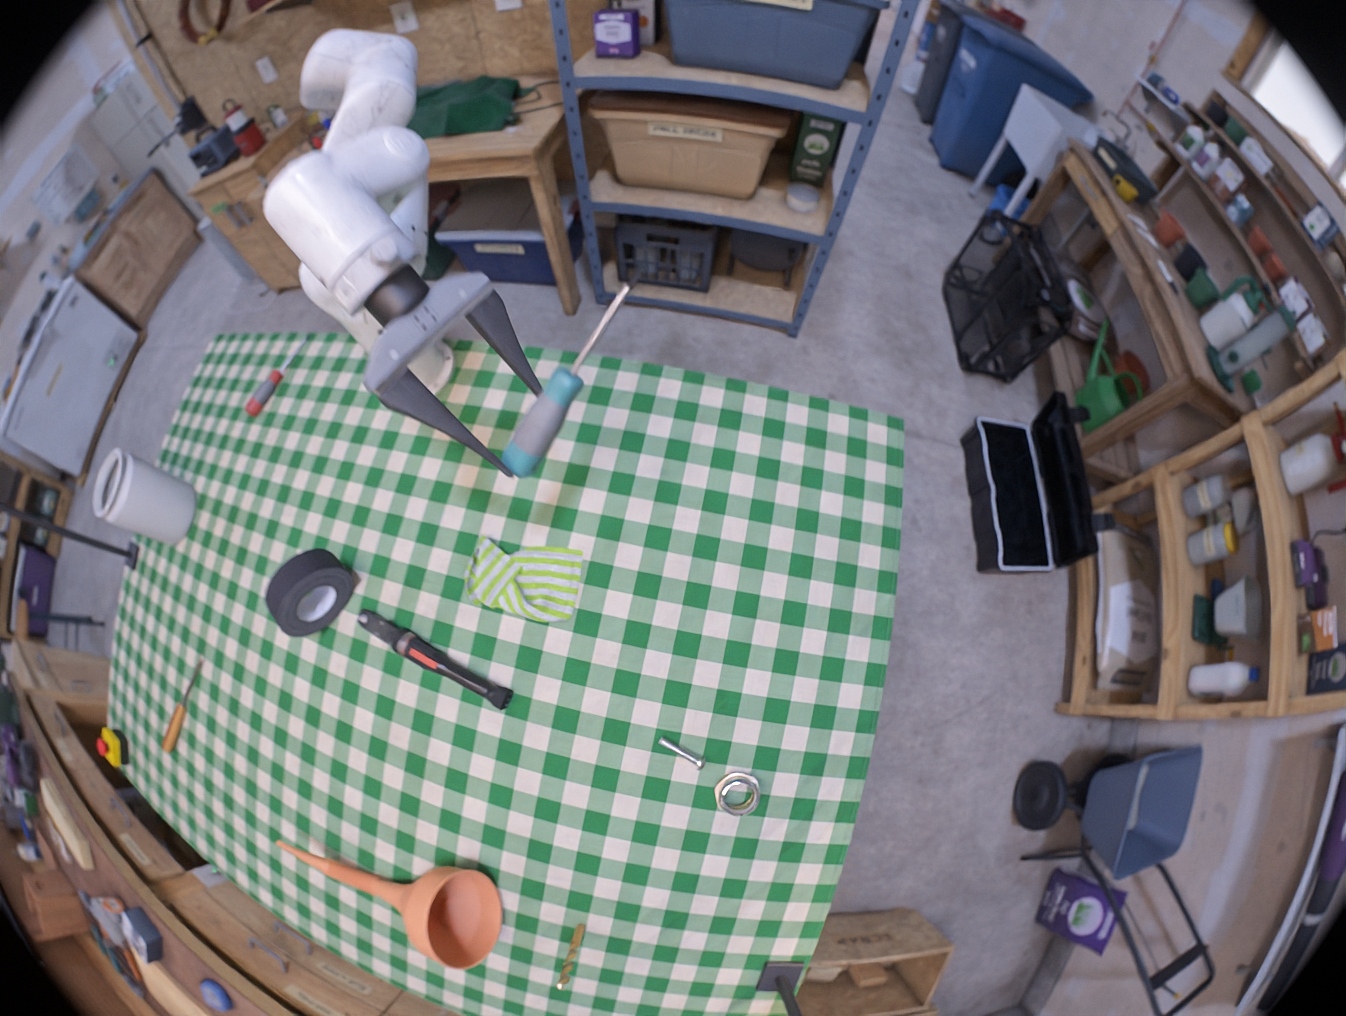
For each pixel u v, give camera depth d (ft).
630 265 5.249
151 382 5.287
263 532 2.034
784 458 2.190
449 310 1.057
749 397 2.280
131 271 4.664
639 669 1.911
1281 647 1.279
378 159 0.813
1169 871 2.000
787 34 2.082
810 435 2.228
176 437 2.213
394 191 0.913
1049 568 4.070
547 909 1.574
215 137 2.564
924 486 4.809
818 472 2.173
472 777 1.749
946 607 4.429
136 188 3.620
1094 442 3.786
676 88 2.562
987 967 3.059
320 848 1.564
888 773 3.946
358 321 1.625
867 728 1.840
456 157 2.977
